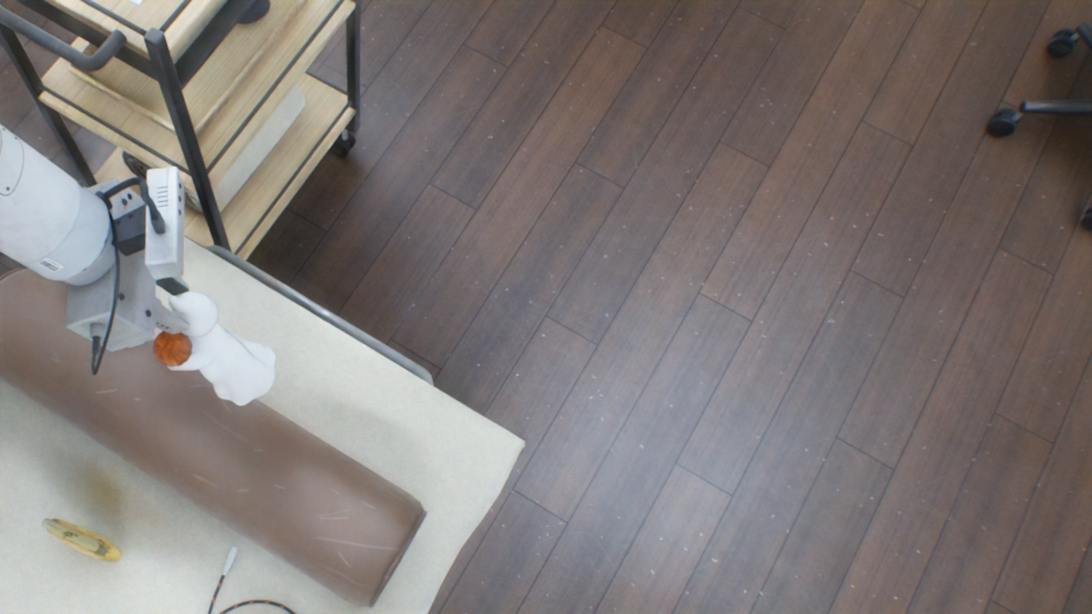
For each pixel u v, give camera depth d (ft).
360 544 3.278
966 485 5.647
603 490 5.651
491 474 3.820
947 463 5.691
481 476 3.816
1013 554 5.511
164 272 2.332
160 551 3.719
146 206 2.372
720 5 6.802
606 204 6.281
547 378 5.885
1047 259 6.128
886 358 5.913
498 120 6.499
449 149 6.427
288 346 4.004
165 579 3.683
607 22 6.760
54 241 2.232
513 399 5.841
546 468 5.698
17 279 3.649
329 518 3.302
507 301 6.057
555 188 6.323
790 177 6.338
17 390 3.944
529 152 6.415
